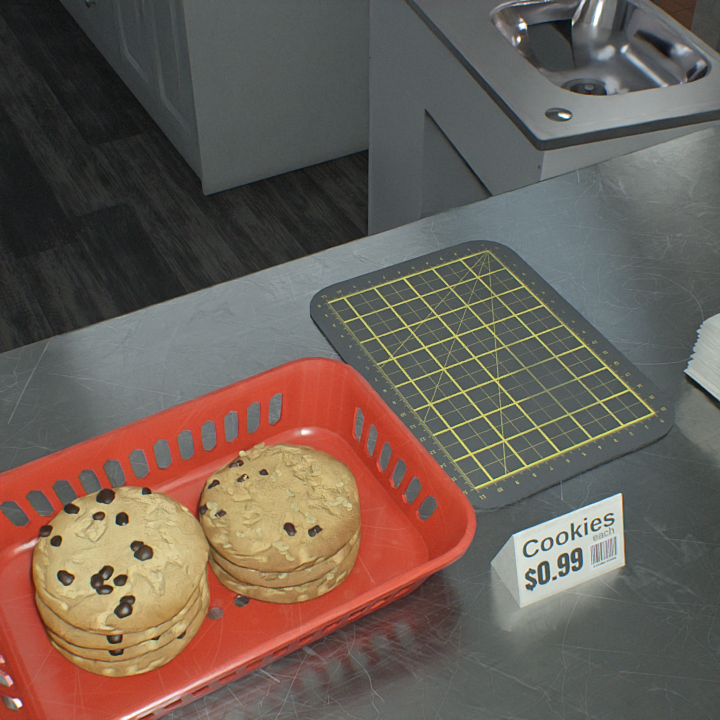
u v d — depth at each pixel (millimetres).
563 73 2151
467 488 644
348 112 3196
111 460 663
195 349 742
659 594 589
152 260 2889
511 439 675
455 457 663
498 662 557
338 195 3128
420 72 2227
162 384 715
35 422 688
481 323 760
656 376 722
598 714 534
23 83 3651
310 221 3028
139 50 3254
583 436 677
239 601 585
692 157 934
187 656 557
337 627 561
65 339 749
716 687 546
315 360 662
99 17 3577
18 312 2722
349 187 3160
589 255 825
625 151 1804
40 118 3469
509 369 723
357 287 790
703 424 688
